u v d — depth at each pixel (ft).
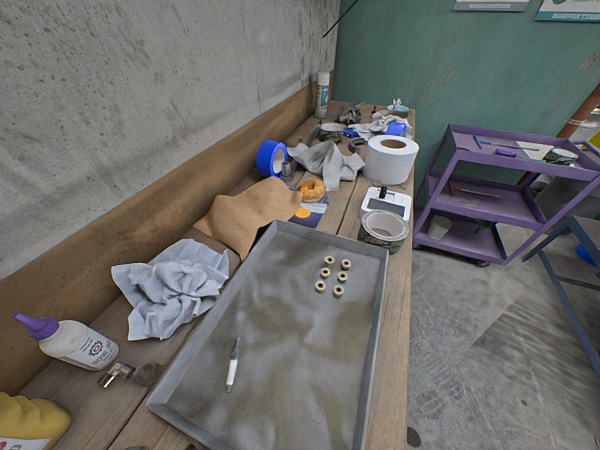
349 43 4.297
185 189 1.745
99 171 1.160
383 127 3.027
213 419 0.970
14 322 0.995
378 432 0.945
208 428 0.949
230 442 0.917
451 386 3.331
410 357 3.620
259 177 2.437
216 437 0.923
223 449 0.840
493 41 3.586
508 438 2.907
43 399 0.951
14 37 0.790
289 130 3.340
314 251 1.667
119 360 1.142
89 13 0.960
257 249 1.584
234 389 1.050
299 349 1.177
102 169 1.171
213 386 1.058
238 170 2.361
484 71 3.858
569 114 3.809
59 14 0.878
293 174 2.483
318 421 0.958
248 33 1.944
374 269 1.549
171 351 1.174
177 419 0.913
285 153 2.382
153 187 1.480
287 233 1.802
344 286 1.452
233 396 1.030
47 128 0.935
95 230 1.216
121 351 1.173
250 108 2.268
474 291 4.488
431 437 2.923
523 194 4.532
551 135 4.081
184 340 1.224
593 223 3.959
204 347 1.183
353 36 4.205
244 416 0.978
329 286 1.452
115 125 1.173
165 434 0.938
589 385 3.321
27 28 0.812
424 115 4.627
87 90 1.026
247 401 1.017
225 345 1.191
